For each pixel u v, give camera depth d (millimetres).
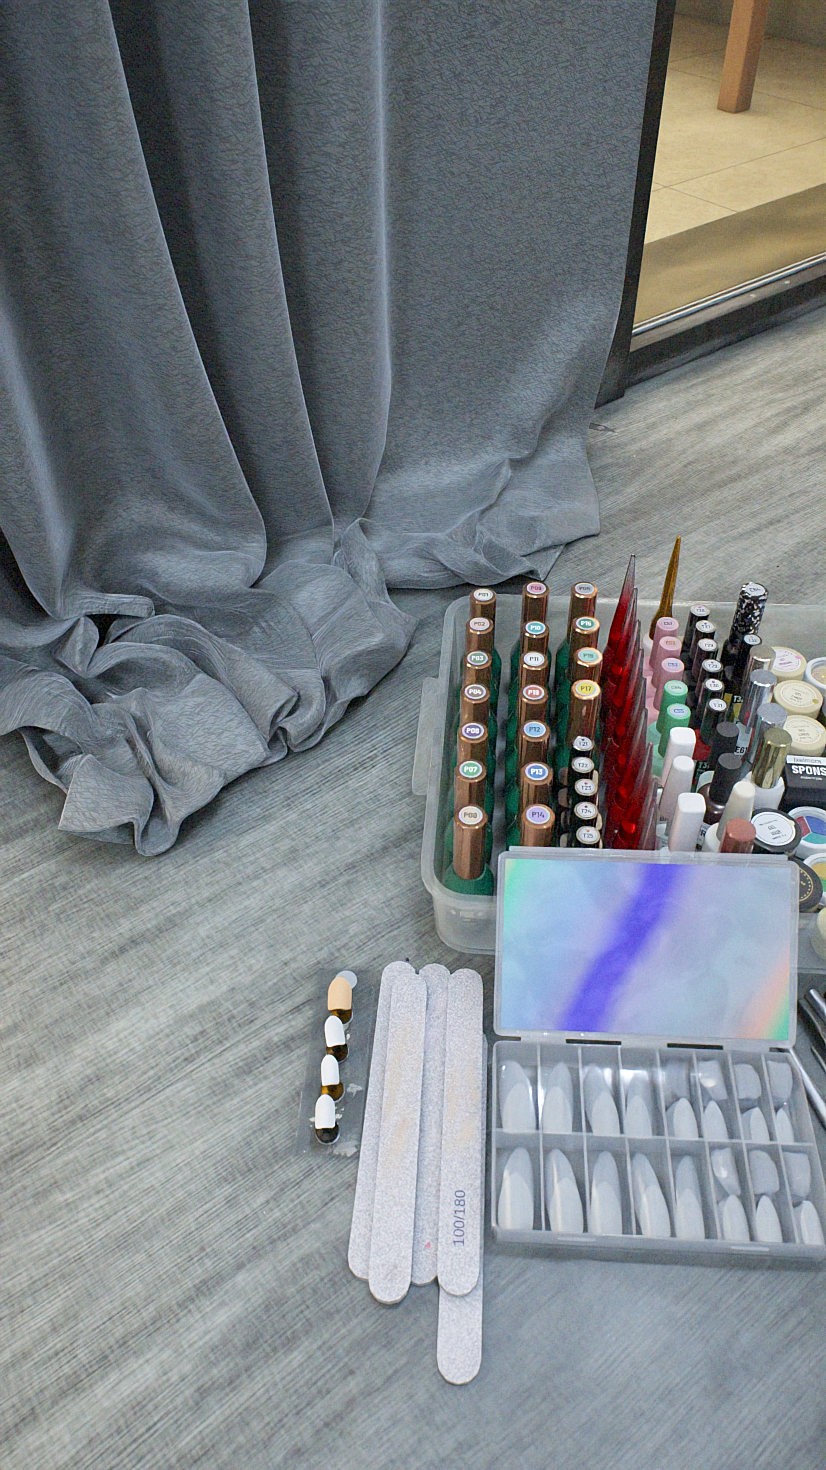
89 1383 477
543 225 888
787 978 567
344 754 754
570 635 753
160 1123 563
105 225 639
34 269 693
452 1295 496
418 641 841
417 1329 491
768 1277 504
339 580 831
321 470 896
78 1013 610
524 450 997
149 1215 529
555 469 1015
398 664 822
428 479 994
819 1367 476
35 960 636
